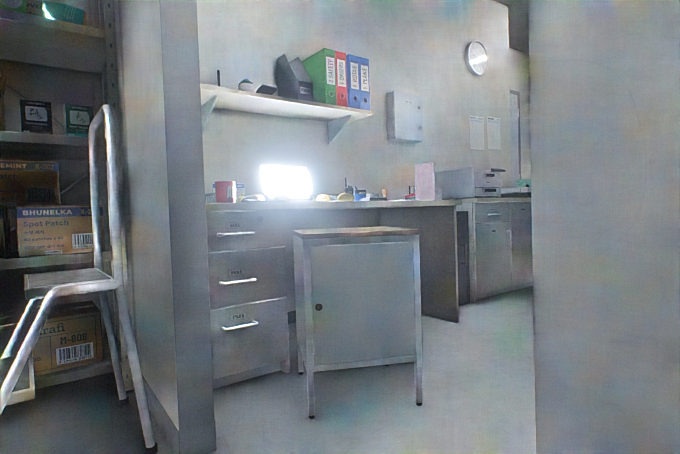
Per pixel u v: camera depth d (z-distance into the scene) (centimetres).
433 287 253.0
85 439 125.8
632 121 23.2
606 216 24.5
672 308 22.1
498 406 138.0
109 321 144.7
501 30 383.3
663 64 22.0
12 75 172.3
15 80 172.9
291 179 228.0
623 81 23.5
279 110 233.0
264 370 172.4
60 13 147.5
